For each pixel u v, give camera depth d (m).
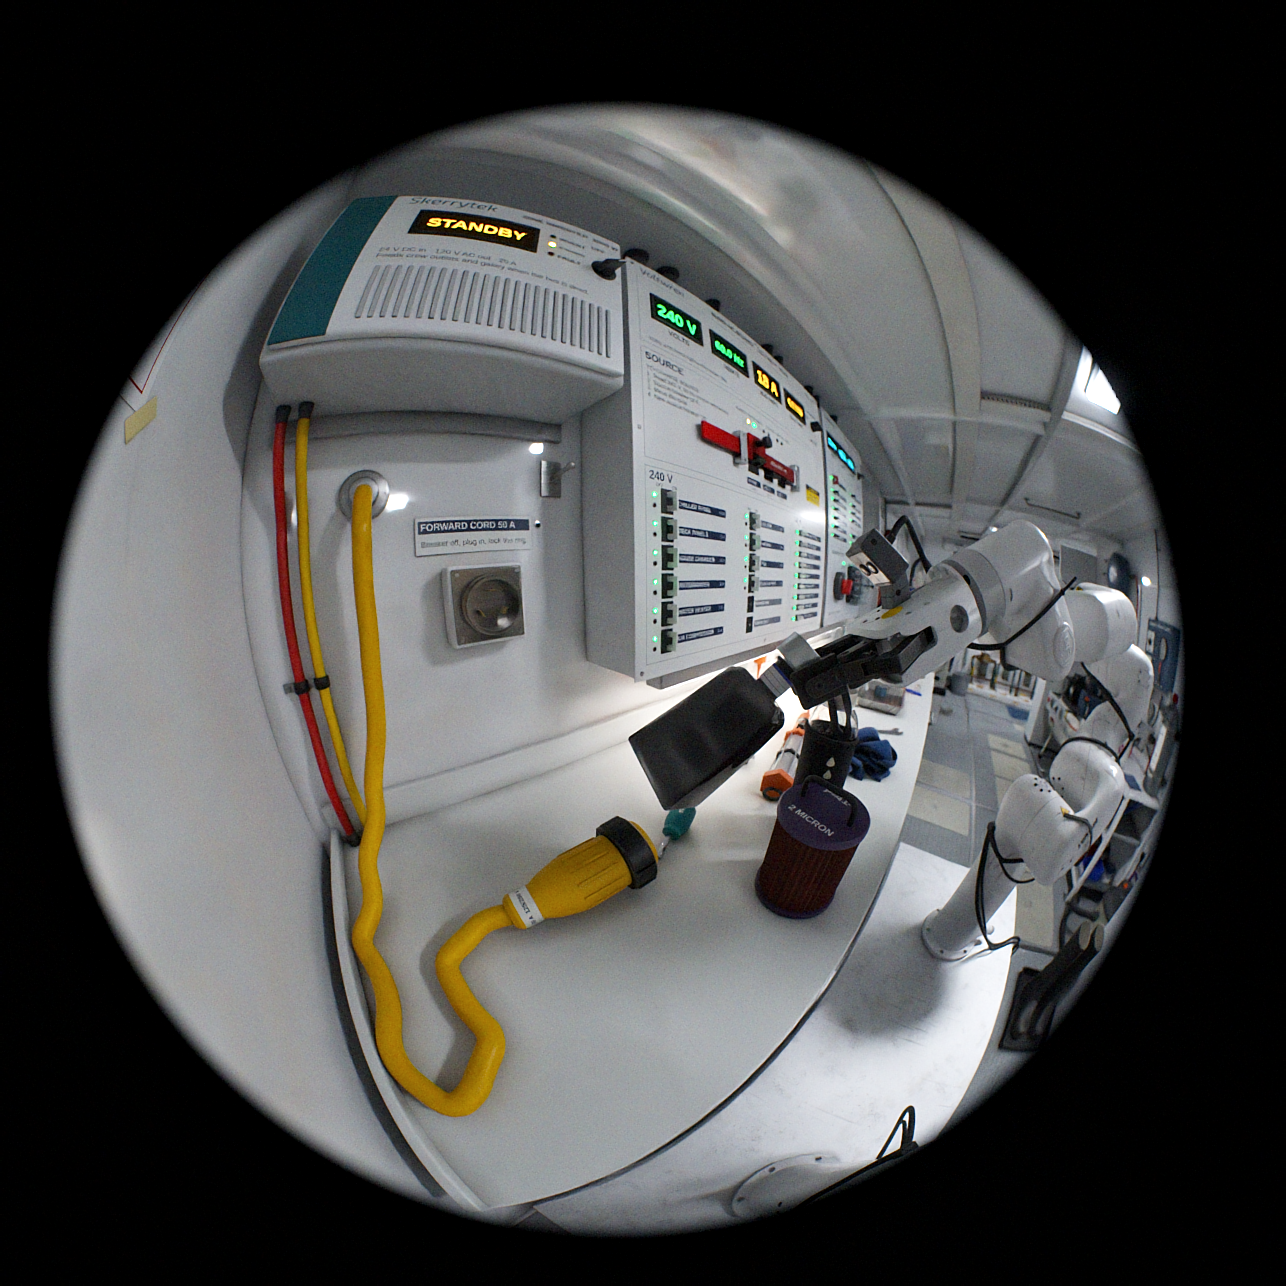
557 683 0.598
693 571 0.547
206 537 0.151
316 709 0.355
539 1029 0.187
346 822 0.364
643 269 0.327
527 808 0.504
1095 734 0.126
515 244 0.177
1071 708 0.981
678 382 0.437
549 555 0.534
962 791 1.412
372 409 0.286
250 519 0.241
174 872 0.052
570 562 0.560
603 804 0.517
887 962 0.289
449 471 0.401
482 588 0.432
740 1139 0.098
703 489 0.523
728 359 0.494
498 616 0.456
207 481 0.129
